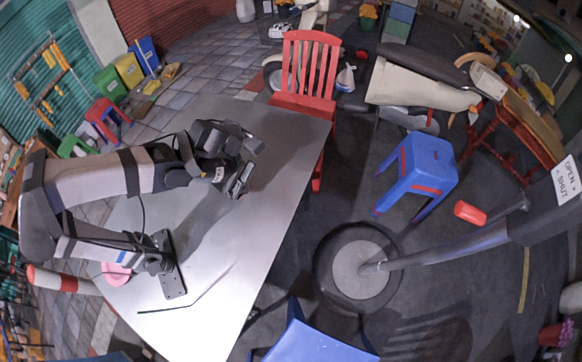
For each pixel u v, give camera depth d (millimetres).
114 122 1734
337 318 933
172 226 494
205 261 450
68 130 1595
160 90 2055
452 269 994
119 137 1699
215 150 337
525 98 1736
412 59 868
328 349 546
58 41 814
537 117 744
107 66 1645
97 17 1159
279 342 566
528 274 792
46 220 102
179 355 318
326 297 887
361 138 1535
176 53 2630
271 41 1170
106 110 1371
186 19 2721
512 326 605
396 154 1053
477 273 941
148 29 2149
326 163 1427
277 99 1167
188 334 352
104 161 185
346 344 553
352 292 901
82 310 789
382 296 863
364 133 1560
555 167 87
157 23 2234
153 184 255
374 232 1038
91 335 692
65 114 1455
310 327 591
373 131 1571
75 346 556
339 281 934
